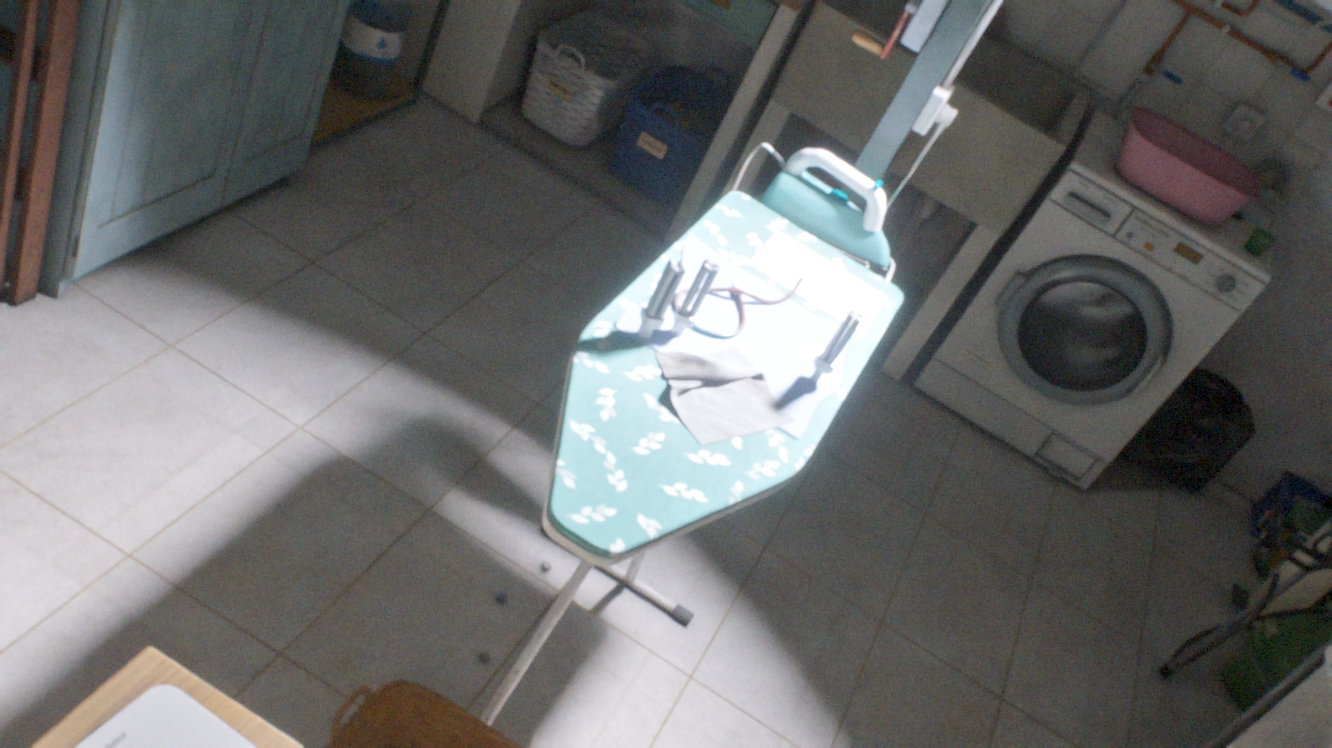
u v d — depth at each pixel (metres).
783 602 2.995
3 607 2.186
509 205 3.783
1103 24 3.813
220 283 3.010
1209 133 3.848
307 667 2.342
